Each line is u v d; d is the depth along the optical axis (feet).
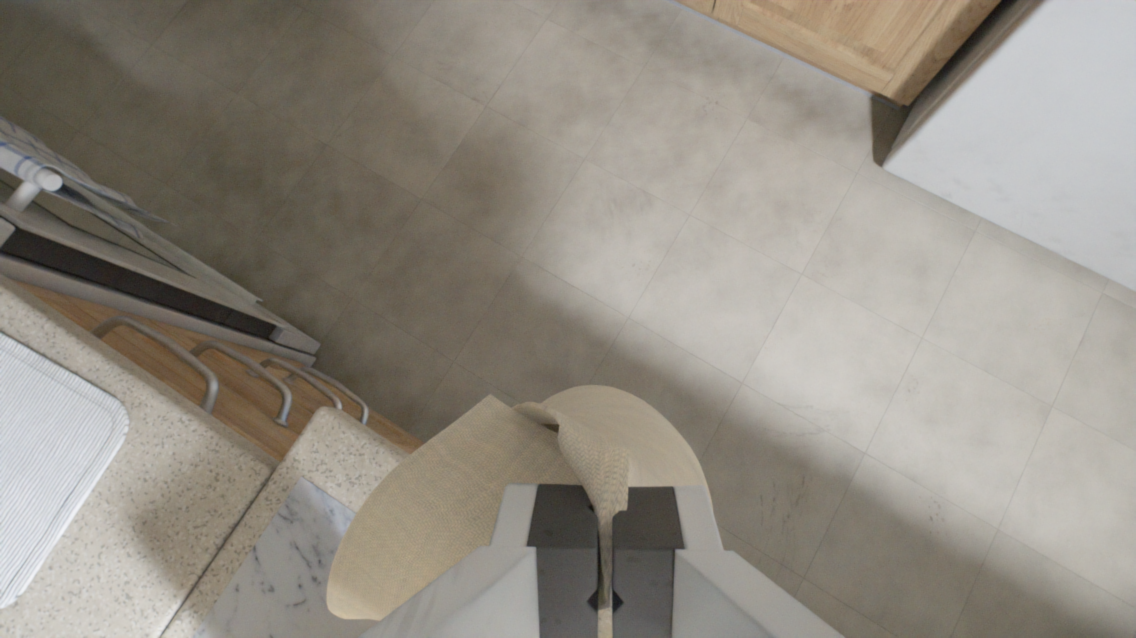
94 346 1.780
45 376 1.726
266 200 5.137
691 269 4.832
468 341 4.777
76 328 1.842
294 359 4.418
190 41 5.536
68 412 1.699
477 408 0.448
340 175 5.161
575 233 4.946
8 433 1.693
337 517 1.610
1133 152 3.497
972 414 4.481
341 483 1.633
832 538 4.328
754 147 5.050
